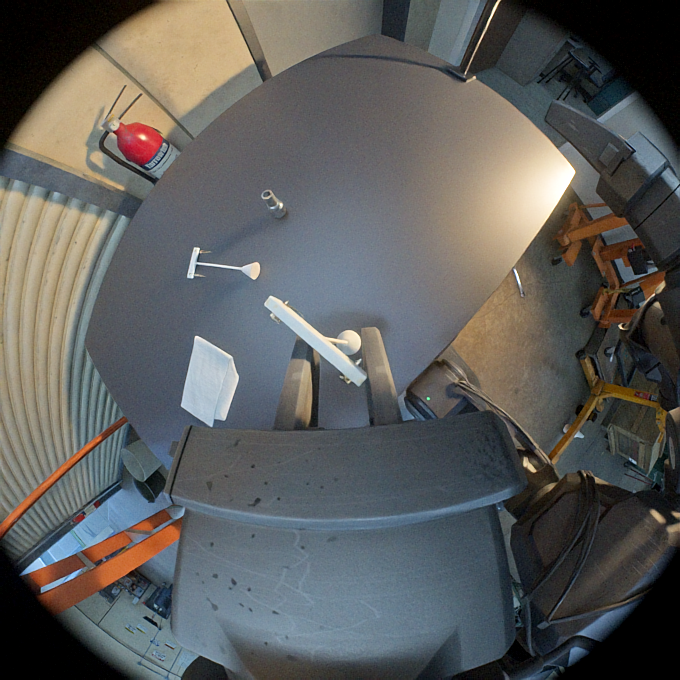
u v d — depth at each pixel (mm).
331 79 247
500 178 266
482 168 267
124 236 323
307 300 323
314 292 321
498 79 689
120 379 375
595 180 547
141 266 331
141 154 318
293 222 307
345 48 217
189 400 358
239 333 337
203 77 273
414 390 590
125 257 330
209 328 339
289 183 296
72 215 266
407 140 270
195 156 290
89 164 224
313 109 266
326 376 338
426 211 291
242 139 283
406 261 306
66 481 629
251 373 345
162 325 345
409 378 331
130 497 1605
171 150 400
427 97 244
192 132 458
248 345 339
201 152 289
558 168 238
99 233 411
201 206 308
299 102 263
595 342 955
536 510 221
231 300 330
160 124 329
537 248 987
